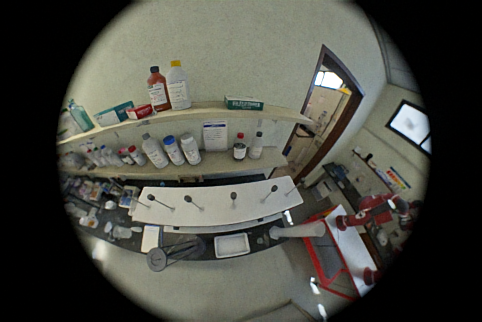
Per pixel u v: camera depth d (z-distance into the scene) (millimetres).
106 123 155
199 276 533
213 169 472
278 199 412
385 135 488
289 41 230
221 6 109
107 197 334
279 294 389
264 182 486
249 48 253
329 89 1288
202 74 297
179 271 512
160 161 390
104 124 153
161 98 231
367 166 779
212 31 179
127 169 341
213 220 311
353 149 984
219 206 362
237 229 498
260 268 701
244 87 378
